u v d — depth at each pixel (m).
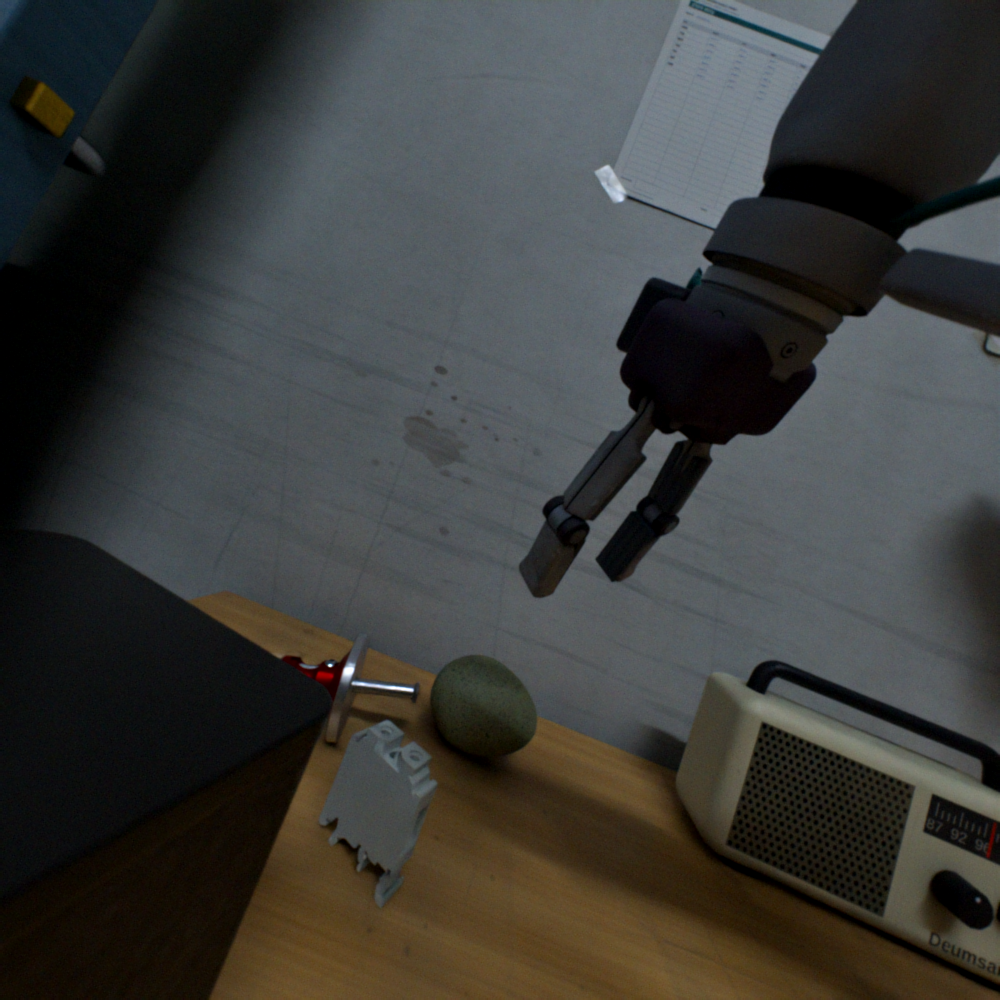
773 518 0.368
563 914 0.159
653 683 0.349
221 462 0.360
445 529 0.359
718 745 0.247
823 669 0.354
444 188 0.395
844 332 0.390
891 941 0.221
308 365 0.372
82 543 0.107
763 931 0.191
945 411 0.384
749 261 0.088
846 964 0.191
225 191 0.389
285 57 0.406
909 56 0.065
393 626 0.349
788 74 0.419
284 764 0.066
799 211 0.078
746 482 0.371
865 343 0.389
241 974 0.106
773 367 0.095
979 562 0.369
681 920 0.179
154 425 0.362
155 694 0.062
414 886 0.147
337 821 0.161
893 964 0.204
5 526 0.349
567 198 0.398
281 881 0.131
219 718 0.063
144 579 0.100
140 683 0.064
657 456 0.371
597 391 0.377
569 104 0.409
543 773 0.249
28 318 0.370
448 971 0.125
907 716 0.249
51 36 0.199
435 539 0.358
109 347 0.369
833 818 0.222
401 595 0.352
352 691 0.213
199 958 0.061
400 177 0.395
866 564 0.366
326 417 0.367
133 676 0.064
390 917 0.133
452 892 0.150
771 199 0.081
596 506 0.122
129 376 0.366
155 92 0.398
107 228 0.381
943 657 0.358
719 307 0.094
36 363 0.365
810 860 0.220
